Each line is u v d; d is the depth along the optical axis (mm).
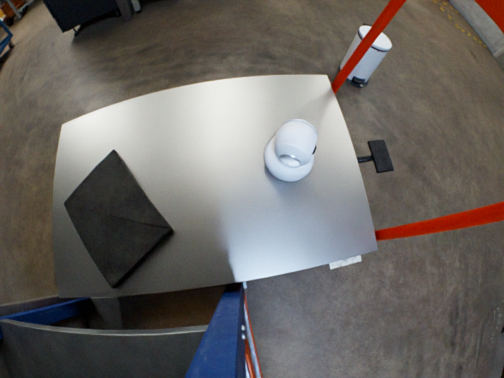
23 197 702
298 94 525
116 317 529
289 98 519
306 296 772
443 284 834
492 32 1369
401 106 981
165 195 450
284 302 762
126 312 537
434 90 1062
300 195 478
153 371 212
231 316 272
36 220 697
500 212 190
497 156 1065
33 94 797
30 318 267
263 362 714
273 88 521
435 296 820
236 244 447
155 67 882
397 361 752
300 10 1061
